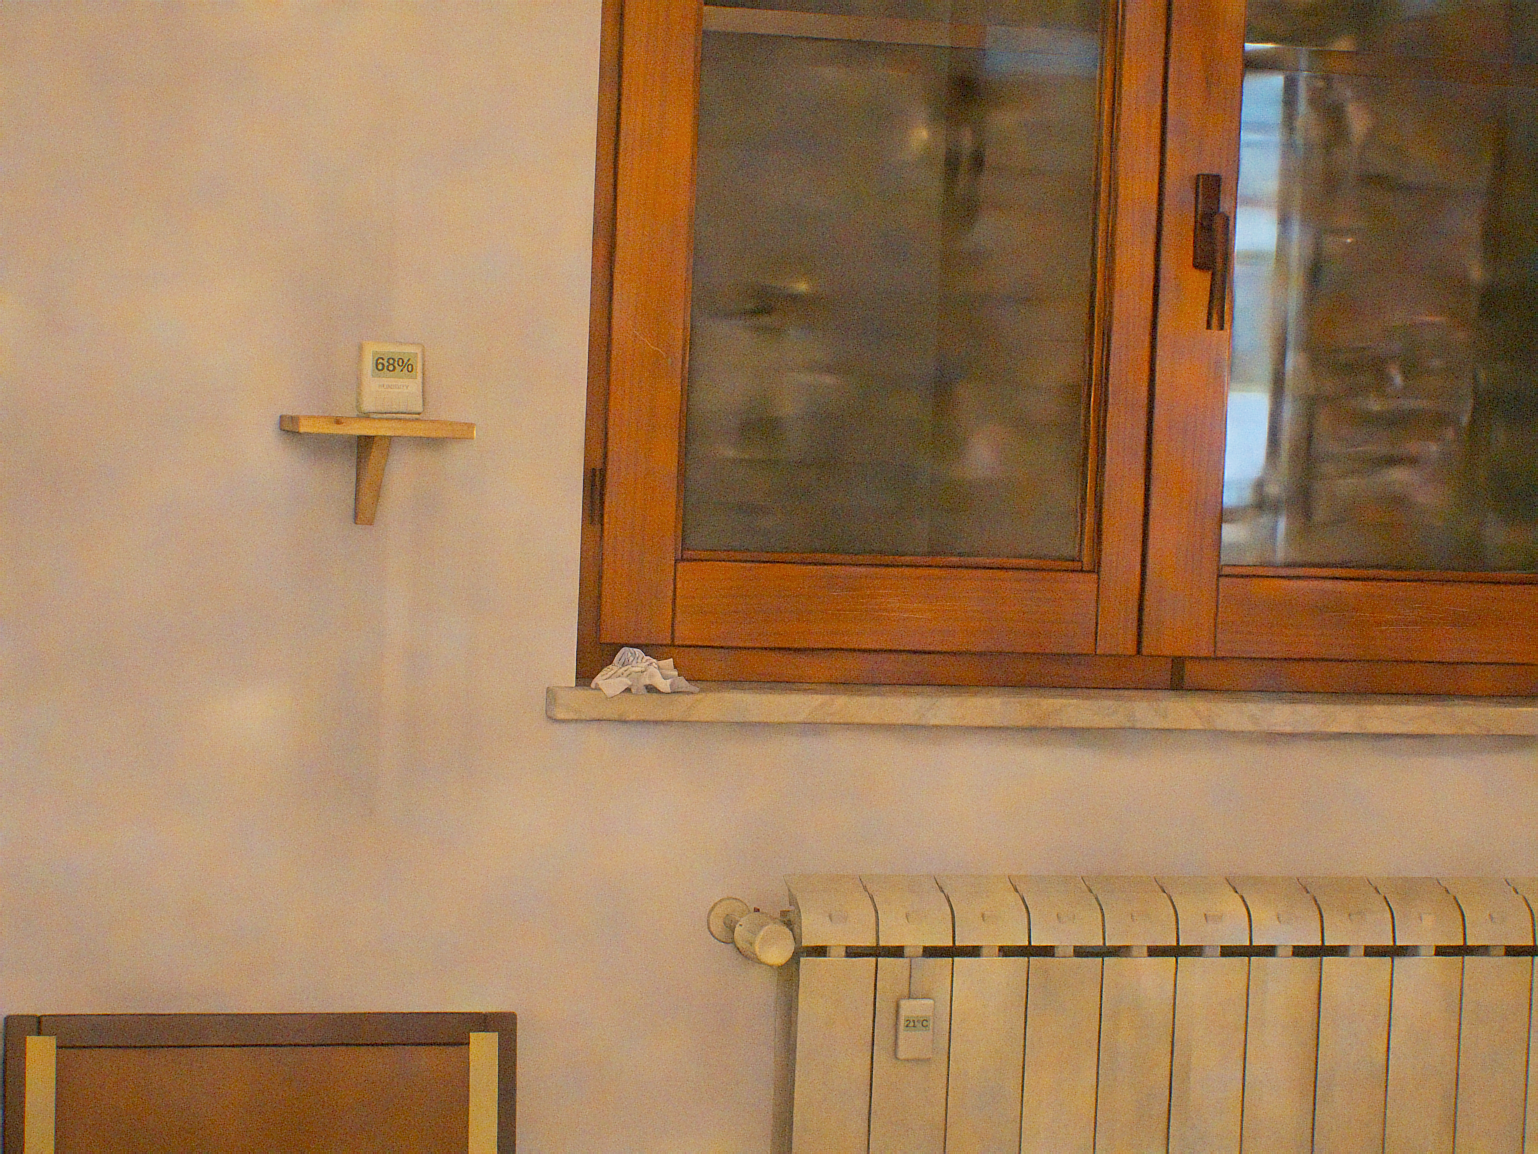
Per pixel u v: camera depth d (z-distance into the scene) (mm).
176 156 3598
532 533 3716
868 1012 3716
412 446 3677
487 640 3710
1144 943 3792
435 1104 3692
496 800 3722
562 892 3746
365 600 3674
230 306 3621
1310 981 3844
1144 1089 3799
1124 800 3905
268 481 3641
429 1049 3695
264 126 3619
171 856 3637
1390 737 3984
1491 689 4112
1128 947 3797
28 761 3594
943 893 3764
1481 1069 3902
